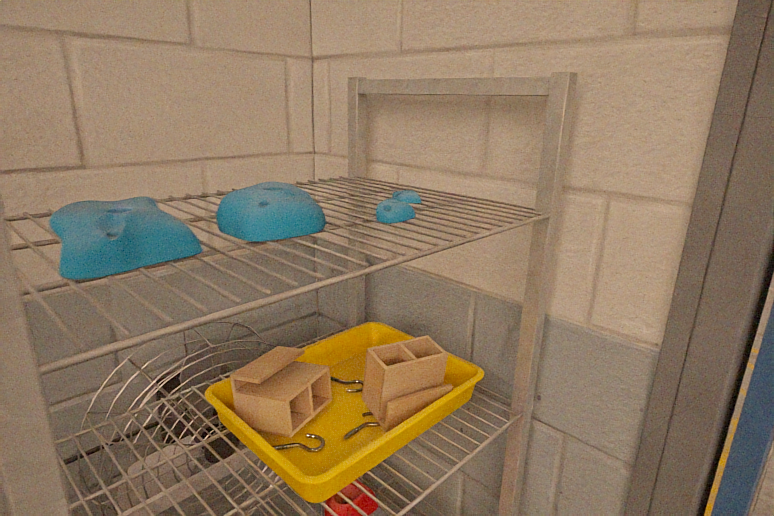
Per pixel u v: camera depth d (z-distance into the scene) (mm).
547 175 663
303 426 708
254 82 967
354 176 936
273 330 1149
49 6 710
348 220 591
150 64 824
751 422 676
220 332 1045
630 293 680
